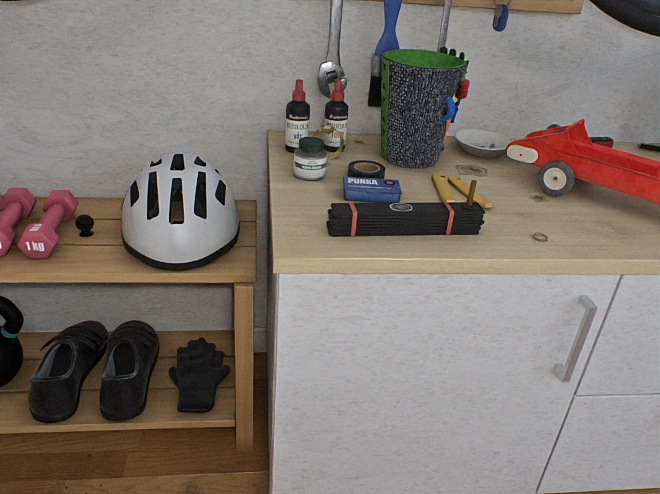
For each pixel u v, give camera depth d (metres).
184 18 1.035
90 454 1.144
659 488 1.171
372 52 1.100
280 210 0.834
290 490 0.964
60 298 1.309
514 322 0.824
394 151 1.003
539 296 0.804
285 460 0.924
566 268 0.776
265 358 1.424
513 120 1.202
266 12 1.044
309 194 0.888
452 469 0.980
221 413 1.162
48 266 0.951
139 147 1.148
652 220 0.895
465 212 0.790
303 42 1.078
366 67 1.114
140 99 1.100
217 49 1.068
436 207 0.796
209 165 1.046
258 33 1.061
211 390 1.186
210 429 1.220
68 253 0.990
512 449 0.970
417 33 1.091
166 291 1.329
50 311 1.324
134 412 1.117
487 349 0.846
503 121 1.201
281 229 0.785
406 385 0.866
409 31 1.087
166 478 1.109
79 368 1.170
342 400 0.869
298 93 0.988
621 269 0.787
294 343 0.802
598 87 1.184
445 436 0.935
